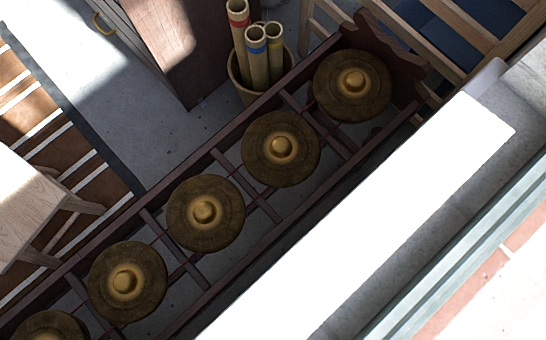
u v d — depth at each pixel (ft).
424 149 1.682
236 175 3.379
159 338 3.069
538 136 1.684
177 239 3.059
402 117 3.453
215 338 1.524
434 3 2.931
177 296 4.718
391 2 5.603
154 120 5.263
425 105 4.638
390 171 1.665
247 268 3.374
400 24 3.396
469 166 1.660
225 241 3.043
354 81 3.218
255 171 3.165
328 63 3.370
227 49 4.764
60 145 5.191
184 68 4.413
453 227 1.601
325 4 4.081
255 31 3.748
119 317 2.930
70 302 4.731
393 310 1.423
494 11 3.828
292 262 1.586
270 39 3.836
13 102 5.357
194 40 4.149
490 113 1.714
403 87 3.505
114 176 5.075
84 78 5.436
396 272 1.565
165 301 4.707
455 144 1.684
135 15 3.295
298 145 3.200
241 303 1.553
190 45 4.166
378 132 3.780
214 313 4.661
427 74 3.144
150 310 2.943
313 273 1.572
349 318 1.528
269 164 3.170
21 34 5.626
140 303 2.942
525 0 2.364
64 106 5.329
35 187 3.975
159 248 4.858
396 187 1.646
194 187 3.147
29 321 2.944
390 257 1.579
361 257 1.582
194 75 4.675
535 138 1.682
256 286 1.567
